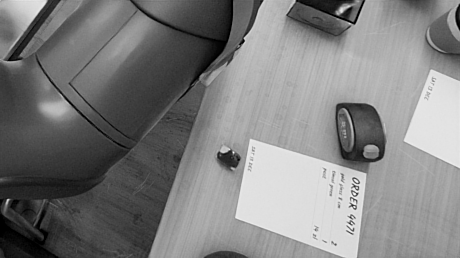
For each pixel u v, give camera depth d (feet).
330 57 1.798
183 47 0.666
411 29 1.757
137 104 0.665
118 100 0.653
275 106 1.788
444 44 1.596
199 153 1.800
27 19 2.162
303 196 1.653
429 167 1.589
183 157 1.811
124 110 0.659
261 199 1.685
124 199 4.501
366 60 1.761
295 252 1.604
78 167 0.656
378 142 1.473
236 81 1.860
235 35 0.674
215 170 1.763
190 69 0.693
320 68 1.794
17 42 2.147
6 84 0.636
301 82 1.794
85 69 0.657
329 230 1.597
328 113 1.730
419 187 1.576
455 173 1.563
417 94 1.676
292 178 1.683
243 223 1.676
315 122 1.731
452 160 1.575
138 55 0.654
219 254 1.493
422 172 1.589
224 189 1.732
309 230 1.612
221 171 1.757
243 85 1.847
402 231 1.546
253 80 1.844
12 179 0.596
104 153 0.671
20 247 4.357
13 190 0.604
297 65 1.820
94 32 0.677
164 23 0.647
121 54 0.655
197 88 4.694
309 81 1.787
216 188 1.740
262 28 1.907
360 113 1.533
